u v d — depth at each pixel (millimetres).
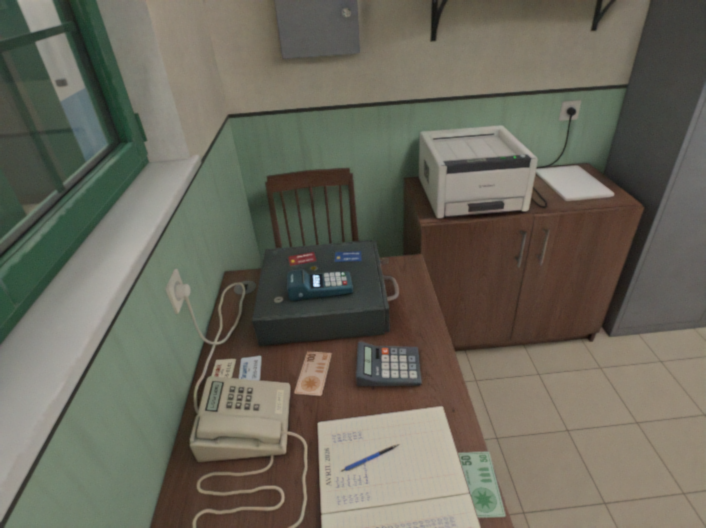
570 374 2036
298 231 2202
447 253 1788
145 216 1040
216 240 1528
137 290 923
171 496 917
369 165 2027
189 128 1345
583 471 1658
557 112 1945
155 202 1098
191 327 1216
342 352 1227
